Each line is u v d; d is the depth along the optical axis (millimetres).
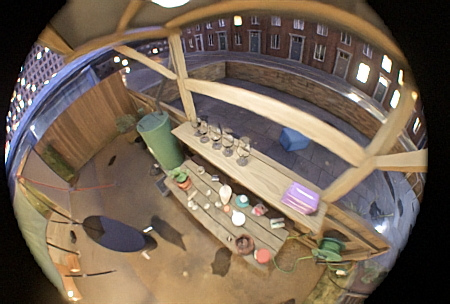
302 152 2329
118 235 1117
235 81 5187
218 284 1047
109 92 2520
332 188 448
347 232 515
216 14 355
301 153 2315
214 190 1138
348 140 295
